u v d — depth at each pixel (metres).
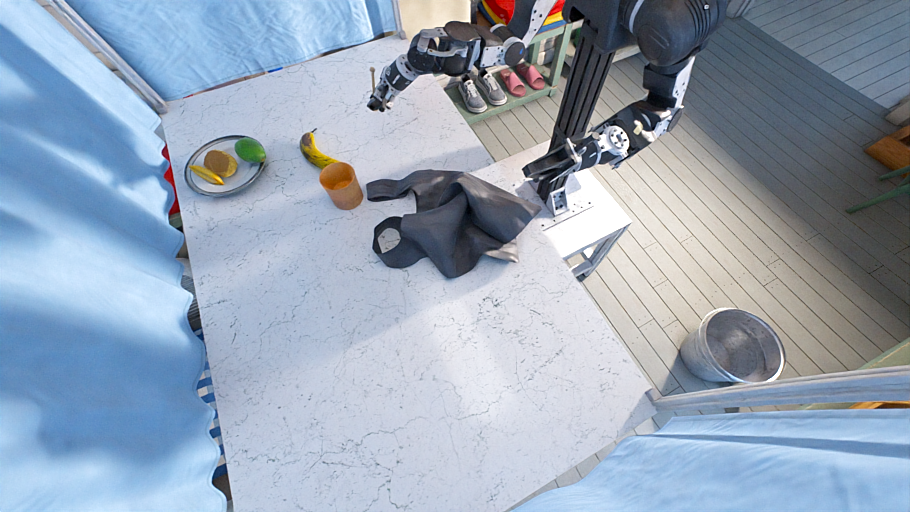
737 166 1.939
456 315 0.748
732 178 1.903
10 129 0.546
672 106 0.749
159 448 0.528
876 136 2.021
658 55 0.602
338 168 0.828
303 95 1.042
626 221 1.236
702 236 1.746
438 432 0.649
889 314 1.572
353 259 0.806
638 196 1.858
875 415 0.332
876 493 0.235
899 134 1.892
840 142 2.006
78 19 0.814
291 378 0.692
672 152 1.986
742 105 2.144
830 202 1.831
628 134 0.697
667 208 1.820
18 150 0.547
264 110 1.015
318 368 0.700
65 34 0.787
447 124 0.987
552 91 2.148
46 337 0.454
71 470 0.414
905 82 2.201
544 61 2.298
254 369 0.699
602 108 2.138
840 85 2.204
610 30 0.657
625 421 0.656
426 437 0.646
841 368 1.471
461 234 0.822
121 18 0.857
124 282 0.621
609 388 0.682
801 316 1.567
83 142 0.685
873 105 2.125
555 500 0.539
